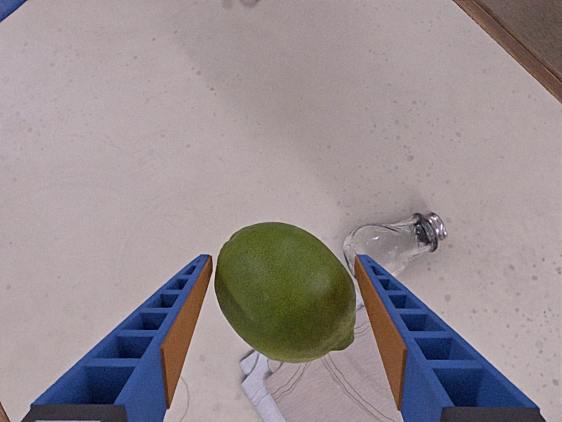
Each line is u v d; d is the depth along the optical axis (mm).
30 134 514
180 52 527
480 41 506
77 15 550
